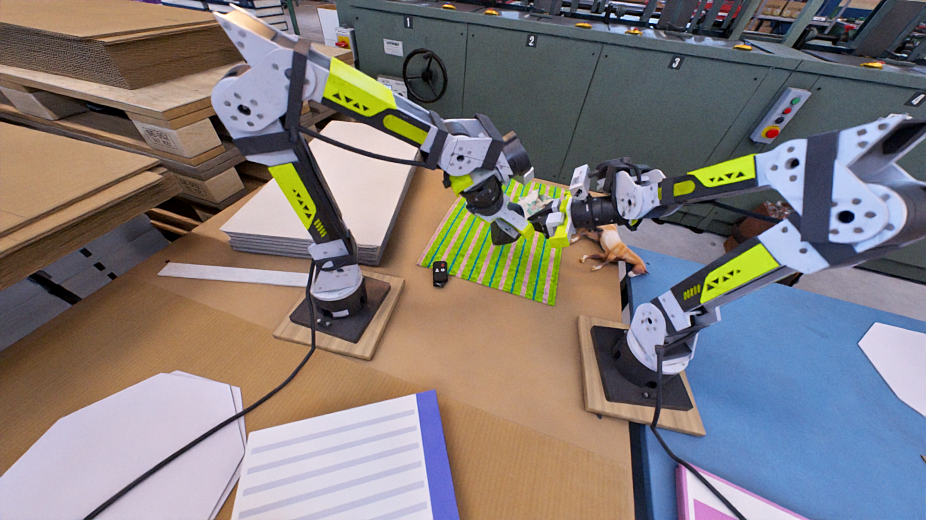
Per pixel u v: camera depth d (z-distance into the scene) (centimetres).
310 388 50.5
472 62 159.6
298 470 37.8
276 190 77.9
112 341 53.7
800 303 73.1
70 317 56.3
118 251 74.6
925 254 151.3
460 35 153.3
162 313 58.4
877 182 24.6
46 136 58.4
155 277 64.4
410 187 96.5
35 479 39.3
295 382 51.0
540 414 50.5
